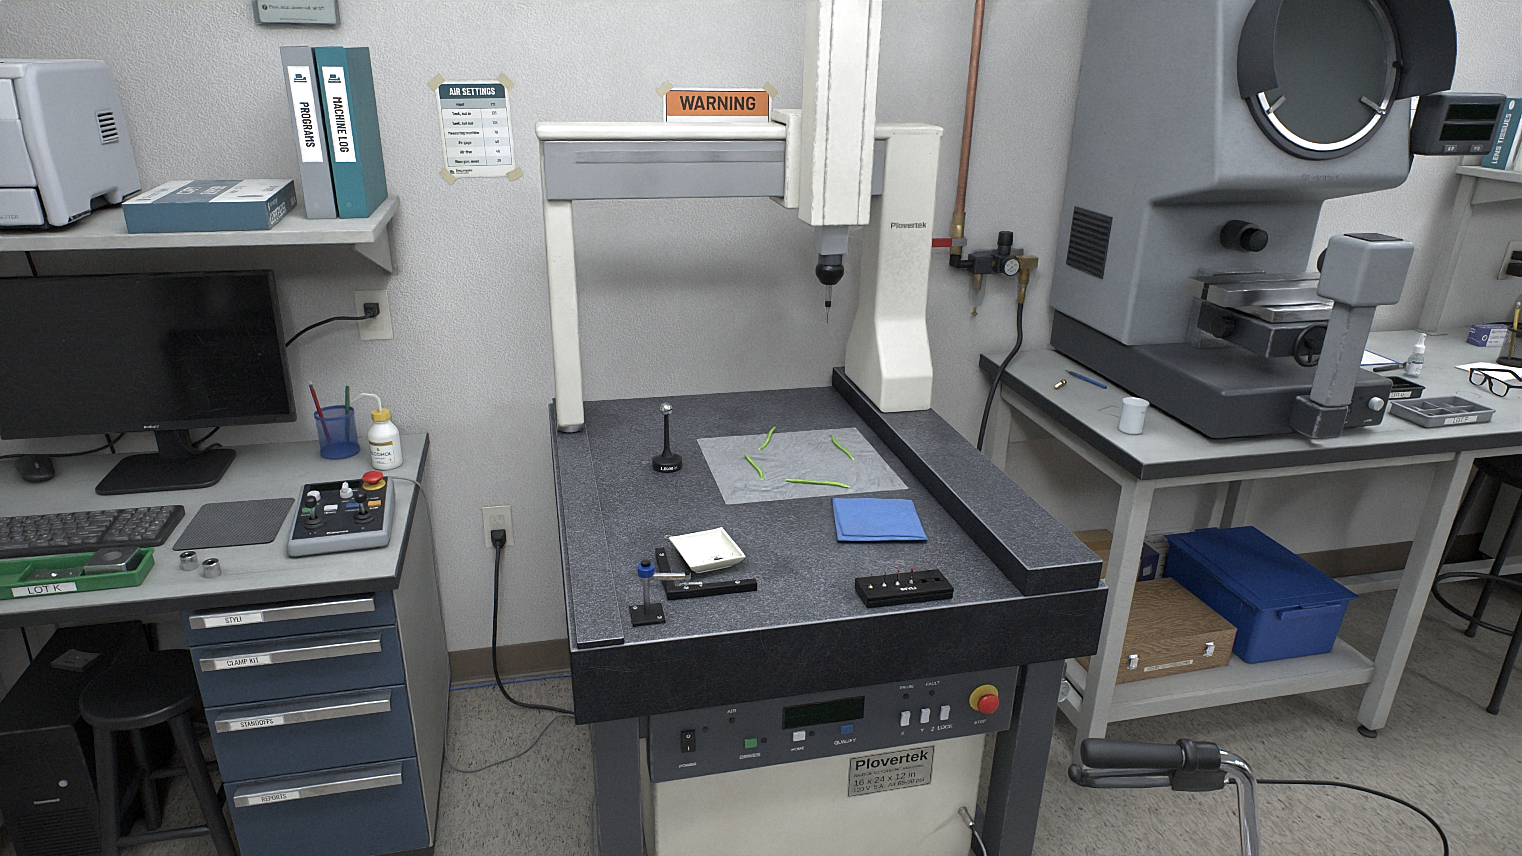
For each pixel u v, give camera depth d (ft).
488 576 8.058
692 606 4.682
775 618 4.599
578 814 6.983
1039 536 5.081
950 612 4.747
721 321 7.681
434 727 6.862
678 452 6.436
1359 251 5.719
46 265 6.423
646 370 7.691
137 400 6.268
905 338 6.722
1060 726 8.000
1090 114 7.337
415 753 5.992
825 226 6.004
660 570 4.939
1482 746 7.873
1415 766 7.634
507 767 7.419
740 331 7.751
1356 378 6.120
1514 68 8.508
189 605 5.180
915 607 4.714
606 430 6.774
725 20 6.831
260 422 6.492
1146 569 8.870
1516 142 8.270
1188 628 7.625
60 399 6.159
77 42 5.997
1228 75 5.980
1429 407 7.048
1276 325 6.334
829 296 6.338
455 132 6.695
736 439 6.660
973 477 5.763
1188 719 8.117
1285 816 7.105
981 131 7.585
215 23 6.128
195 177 6.431
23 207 5.027
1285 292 6.410
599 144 5.861
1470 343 8.793
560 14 6.570
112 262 6.508
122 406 6.258
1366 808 7.197
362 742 5.866
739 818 5.377
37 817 6.208
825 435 6.761
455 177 6.806
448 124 6.665
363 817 6.075
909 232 6.513
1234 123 6.026
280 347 6.372
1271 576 7.976
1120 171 7.018
